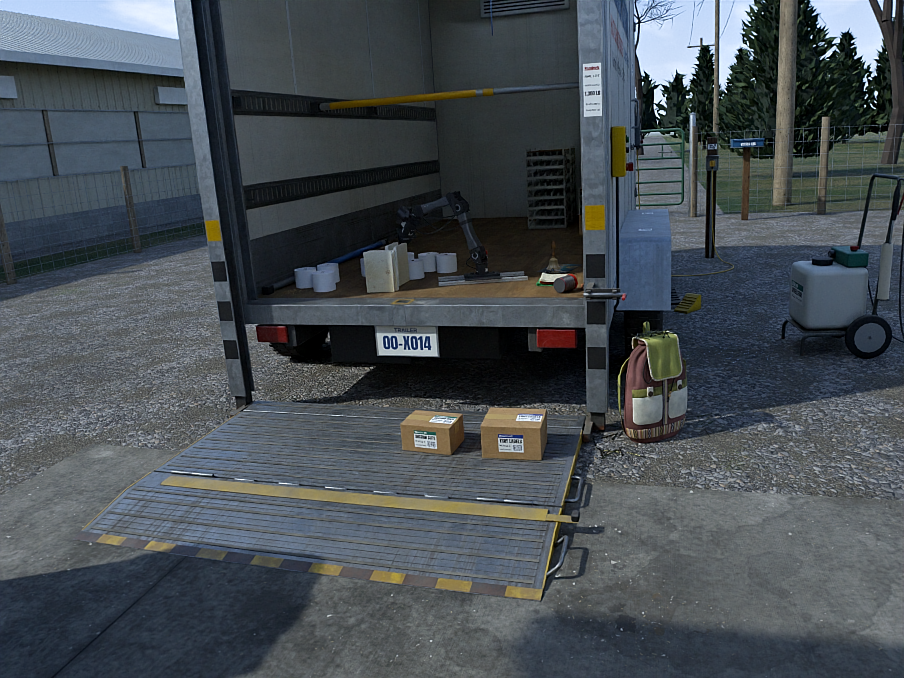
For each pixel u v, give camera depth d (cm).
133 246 1055.2
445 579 209.3
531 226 570.4
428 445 286.6
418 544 225.1
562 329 309.6
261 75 371.4
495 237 535.0
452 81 651.1
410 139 597.4
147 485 273.0
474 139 660.2
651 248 349.2
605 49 272.9
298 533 236.3
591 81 269.1
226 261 337.0
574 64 617.5
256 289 360.3
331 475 272.7
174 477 277.6
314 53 428.3
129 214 1042.6
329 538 232.0
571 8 605.5
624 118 424.3
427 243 526.5
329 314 338.6
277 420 333.4
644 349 287.0
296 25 406.1
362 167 501.7
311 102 420.8
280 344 429.7
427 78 638.5
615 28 339.3
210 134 329.4
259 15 367.8
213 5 323.5
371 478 268.1
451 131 664.1
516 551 217.0
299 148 413.0
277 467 282.5
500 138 653.2
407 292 354.3
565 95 626.8
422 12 622.2
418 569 214.3
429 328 328.8
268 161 380.3
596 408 304.6
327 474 273.7
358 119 493.5
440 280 377.8
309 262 426.9
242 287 348.2
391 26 550.8
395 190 565.2
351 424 322.9
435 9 637.4
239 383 353.4
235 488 265.4
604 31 270.2
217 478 276.1
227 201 336.9
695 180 1028.1
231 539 236.5
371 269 356.7
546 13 612.3
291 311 344.0
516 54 628.8
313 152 430.0
